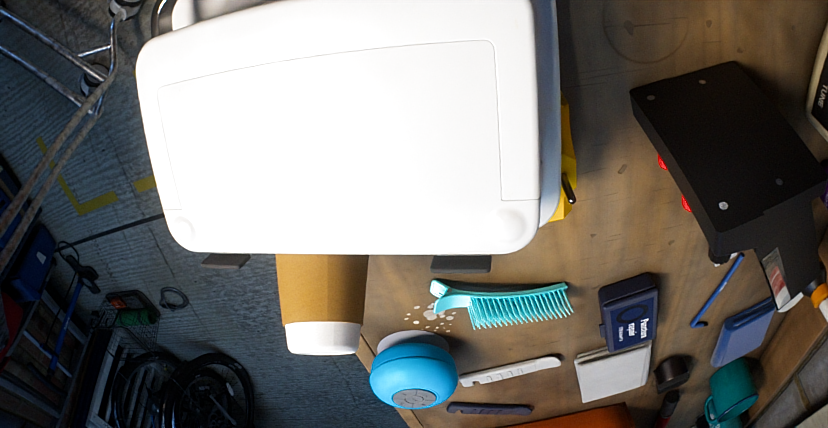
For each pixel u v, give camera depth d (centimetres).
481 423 62.4
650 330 43.1
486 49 15.9
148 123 19.4
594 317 45.2
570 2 24.1
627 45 25.8
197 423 218.6
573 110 29.1
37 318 164.4
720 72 25.4
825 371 40.6
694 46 25.5
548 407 59.9
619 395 59.6
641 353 47.1
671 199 34.6
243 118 18.5
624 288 40.4
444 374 42.4
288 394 246.7
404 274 39.5
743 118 22.1
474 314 38.7
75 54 81.3
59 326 181.9
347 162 18.5
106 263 170.8
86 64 83.6
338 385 238.0
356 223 19.6
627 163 32.1
